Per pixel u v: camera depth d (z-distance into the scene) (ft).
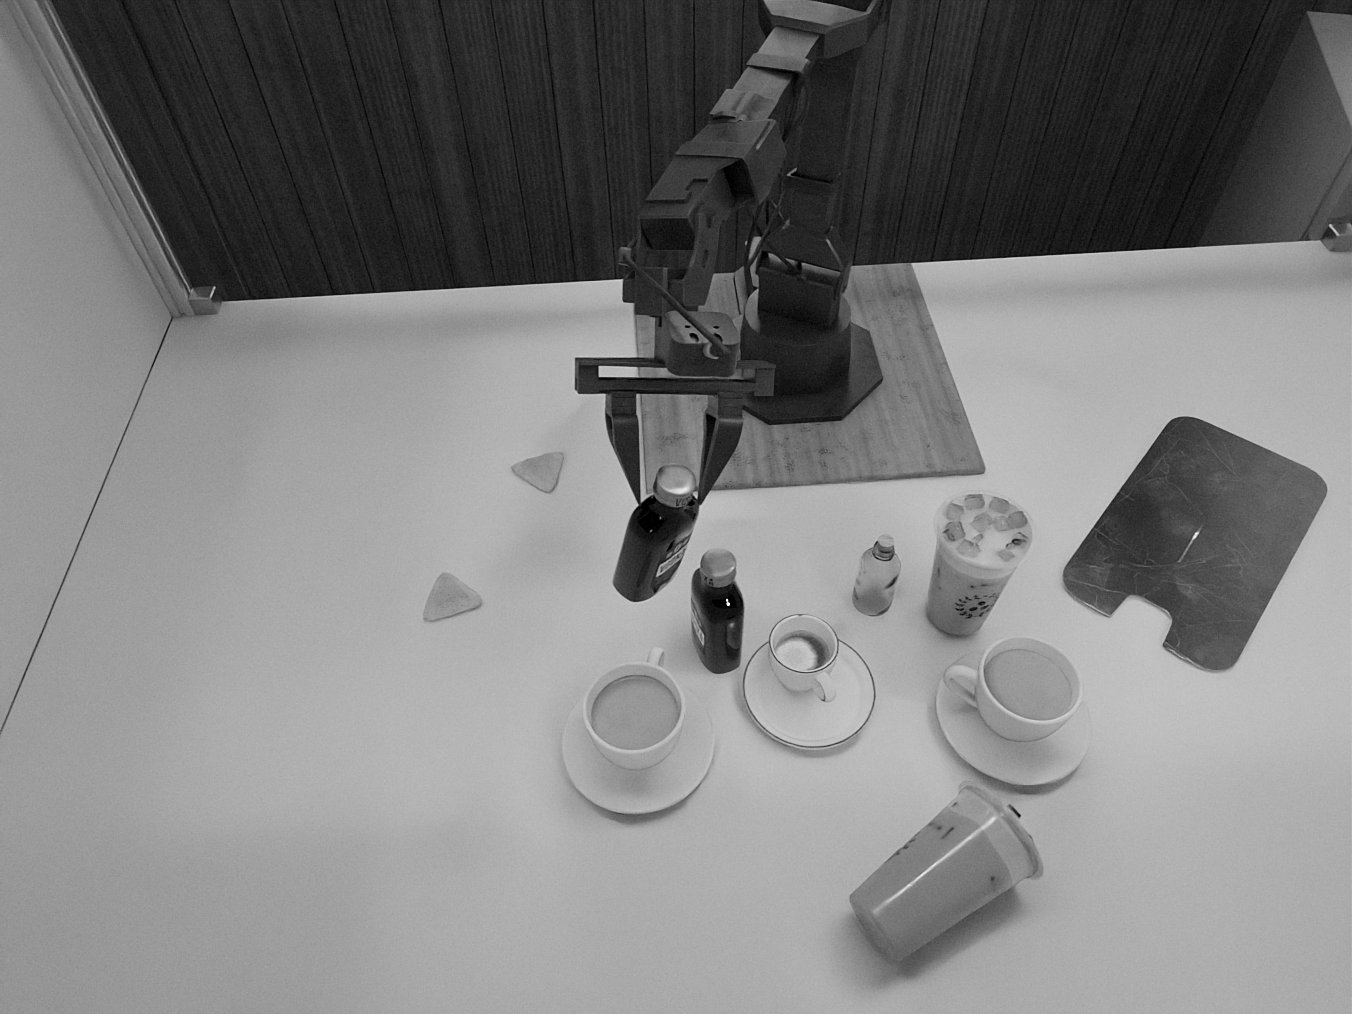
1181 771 2.815
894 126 6.672
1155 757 2.844
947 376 3.851
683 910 2.588
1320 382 3.840
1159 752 2.854
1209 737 2.881
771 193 7.004
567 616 3.192
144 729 2.955
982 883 2.417
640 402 3.830
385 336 4.111
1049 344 4.010
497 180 6.771
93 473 3.541
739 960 2.506
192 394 3.901
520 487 3.556
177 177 6.518
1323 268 4.304
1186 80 6.566
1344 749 2.850
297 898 2.625
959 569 2.824
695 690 3.009
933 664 3.055
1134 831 2.705
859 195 7.068
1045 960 2.494
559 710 2.973
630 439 2.392
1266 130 5.493
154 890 2.645
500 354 4.026
